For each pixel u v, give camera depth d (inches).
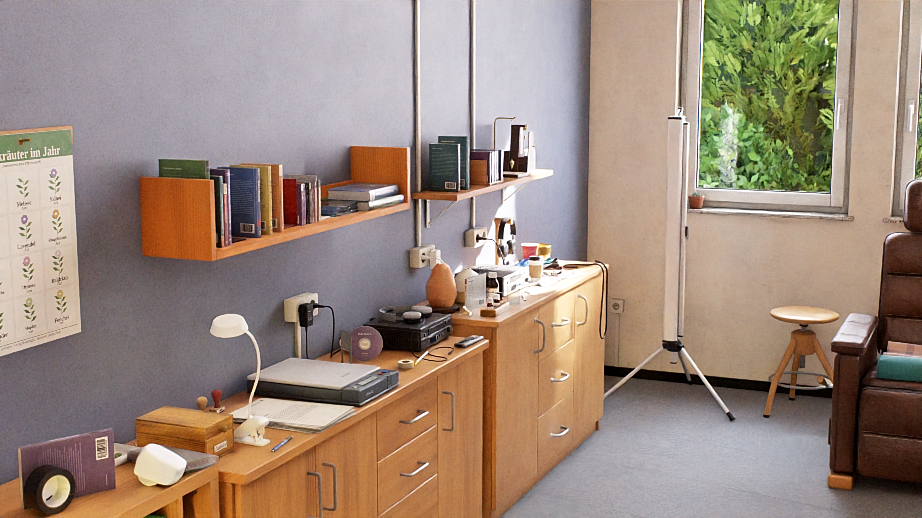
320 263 170.08
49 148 119.64
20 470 109.79
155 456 115.53
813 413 251.30
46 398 122.58
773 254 262.80
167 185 132.22
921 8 247.96
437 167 196.13
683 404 257.67
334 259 173.56
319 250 169.61
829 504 201.30
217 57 145.23
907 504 201.29
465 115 211.93
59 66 121.37
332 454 142.02
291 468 133.88
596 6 269.70
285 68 158.88
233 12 147.62
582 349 225.26
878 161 252.12
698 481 211.99
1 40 114.24
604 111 272.36
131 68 131.25
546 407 209.13
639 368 255.84
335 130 171.58
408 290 195.81
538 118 244.56
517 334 194.40
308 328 168.21
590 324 228.73
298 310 162.30
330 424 140.03
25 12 116.78
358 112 177.28
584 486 209.60
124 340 132.97
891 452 202.45
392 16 185.04
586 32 268.37
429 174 196.83
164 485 116.35
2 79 114.65
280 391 150.72
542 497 204.49
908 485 210.01
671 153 246.70
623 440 234.10
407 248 194.55
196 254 132.07
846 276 257.73
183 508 123.37
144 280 135.43
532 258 216.28
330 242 172.24
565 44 256.42
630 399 261.35
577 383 223.81
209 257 131.49
